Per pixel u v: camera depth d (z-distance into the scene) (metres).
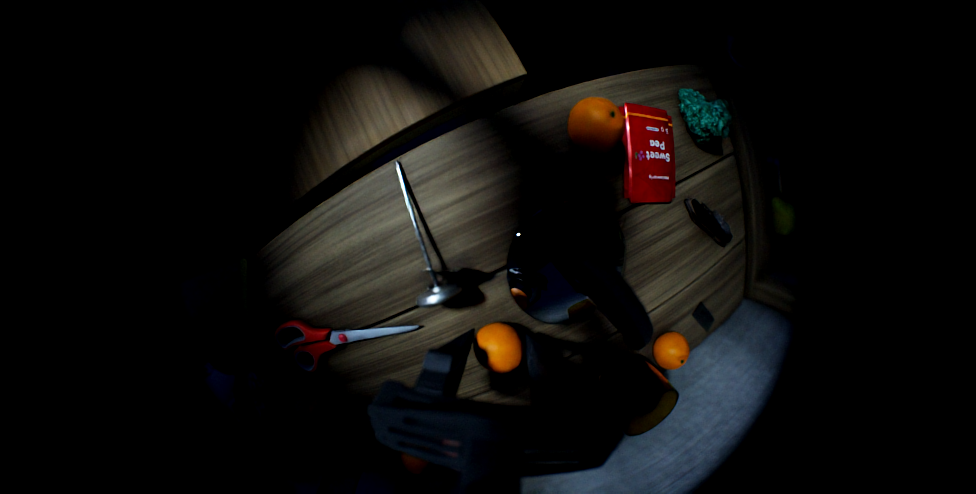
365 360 0.224
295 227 0.188
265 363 0.186
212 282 0.376
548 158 0.194
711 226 0.207
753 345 0.195
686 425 0.180
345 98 0.227
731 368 0.199
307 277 0.199
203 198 0.420
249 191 0.236
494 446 0.089
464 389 0.240
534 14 0.490
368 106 0.233
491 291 0.216
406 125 0.243
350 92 0.226
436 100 0.239
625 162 0.196
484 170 0.192
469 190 0.195
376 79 0.226
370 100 0.232
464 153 0.188
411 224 0.197
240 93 0.195
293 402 0.182
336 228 0.192
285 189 0.243
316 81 0.209
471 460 0.080
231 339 0.178
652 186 0.201
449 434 0.094
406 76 0.229
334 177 0.258
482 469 0.076
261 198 0.241
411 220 0.196
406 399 0.110
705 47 0.164
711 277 0.239
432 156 0.186
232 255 0.488
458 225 0.200
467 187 0.194
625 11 0.403
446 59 0.228
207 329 0.147
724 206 0.219
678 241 0.222
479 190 0.195
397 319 0.216
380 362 0.225
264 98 0.208
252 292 0.196
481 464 0.078
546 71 0.902
